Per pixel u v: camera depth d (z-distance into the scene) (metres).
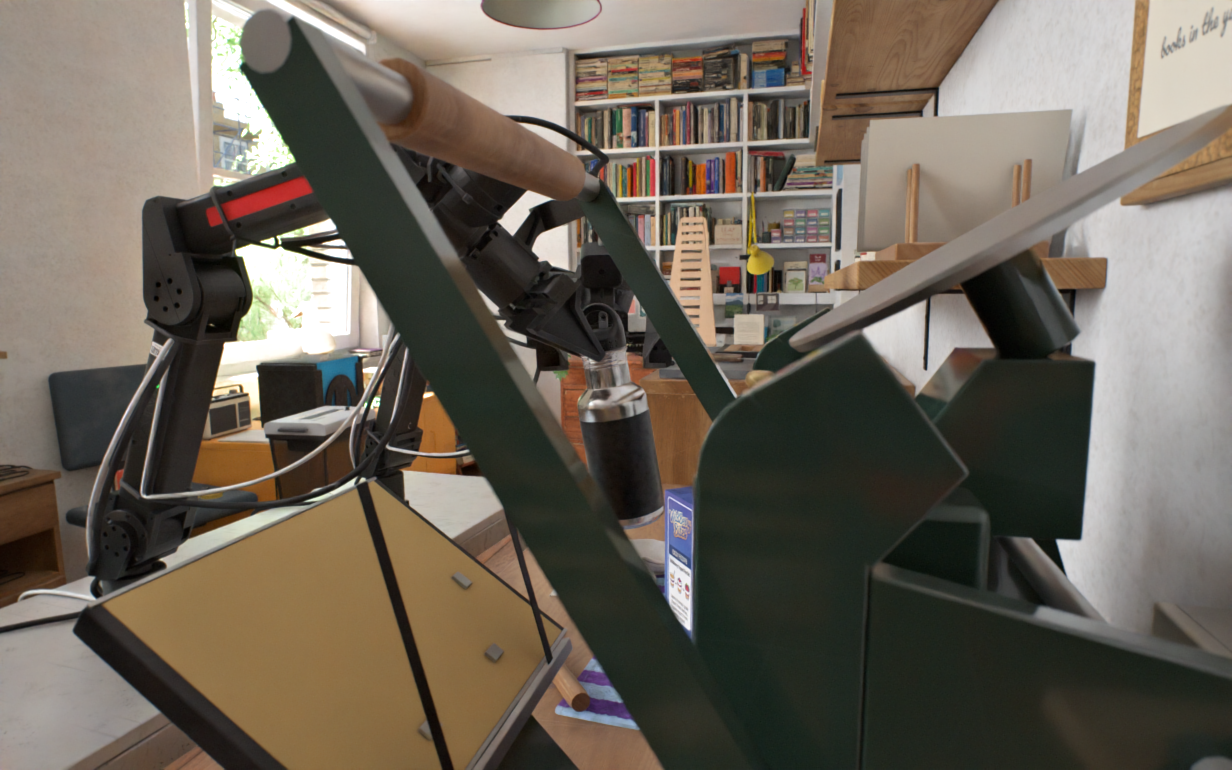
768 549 0.215
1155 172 0.222
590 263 0.827
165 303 0.693
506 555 3.349
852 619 0.212
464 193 0.626
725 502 0.216
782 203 4.818
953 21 0.887
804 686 0.218
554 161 0.392
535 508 0.198
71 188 2.590
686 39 4.621
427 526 0.516
